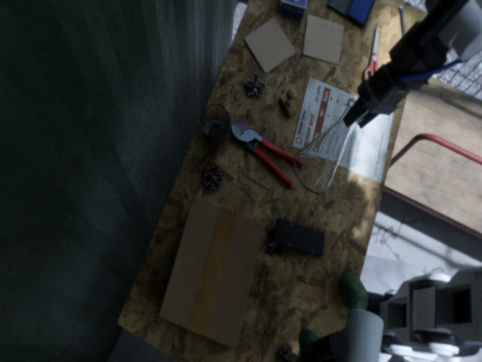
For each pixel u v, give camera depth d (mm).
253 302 1132
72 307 1096
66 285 1014
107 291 1395
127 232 1388
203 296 989
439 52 751
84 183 910
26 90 601
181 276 998
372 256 1806
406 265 1807
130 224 1391
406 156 1918
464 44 714
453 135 1964
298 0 1338
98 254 1133
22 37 554
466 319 1131
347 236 1199
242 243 1030
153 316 1104
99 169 968
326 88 1318
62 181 788
